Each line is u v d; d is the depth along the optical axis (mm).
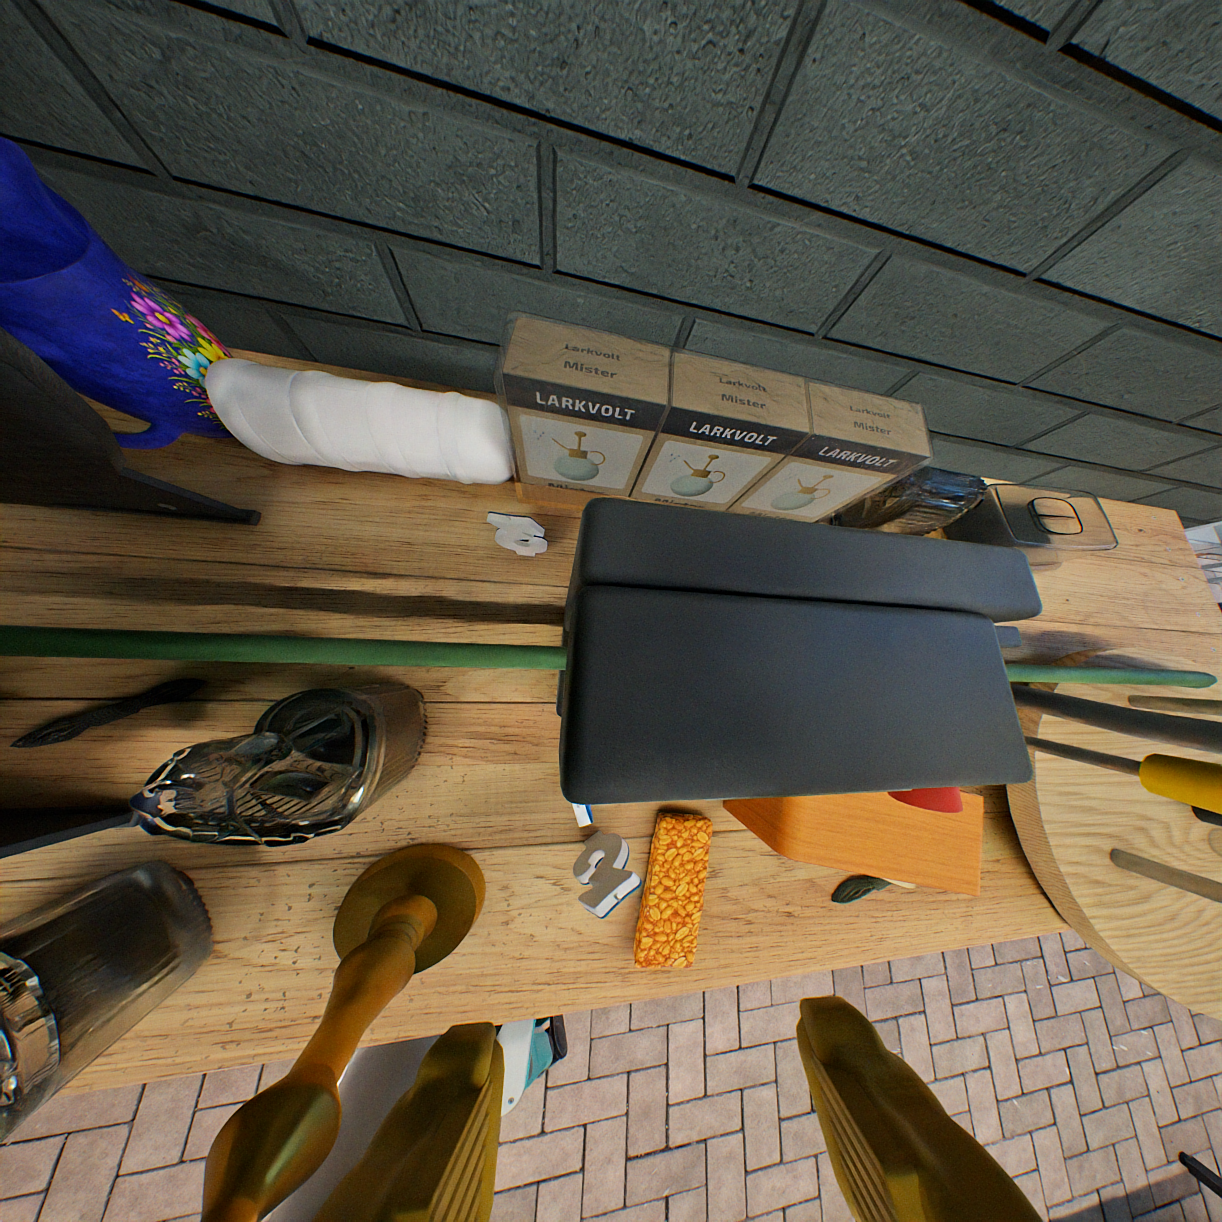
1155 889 269
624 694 74
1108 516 472
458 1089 72
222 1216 89
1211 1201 1015
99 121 168
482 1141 69
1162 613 440
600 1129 789
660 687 76
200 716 218
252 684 227
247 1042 185
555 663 190
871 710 85
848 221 197
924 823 208
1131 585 443
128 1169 642
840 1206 838
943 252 210
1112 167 174
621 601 79
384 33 142
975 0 132
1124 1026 1102
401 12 137
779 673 83
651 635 79
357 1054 397
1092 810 277
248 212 201
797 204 191
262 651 163
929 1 132
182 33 143
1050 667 267
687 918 230
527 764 248
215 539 246
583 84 153
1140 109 156
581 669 74
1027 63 145
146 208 200
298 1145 103
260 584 244
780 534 100
